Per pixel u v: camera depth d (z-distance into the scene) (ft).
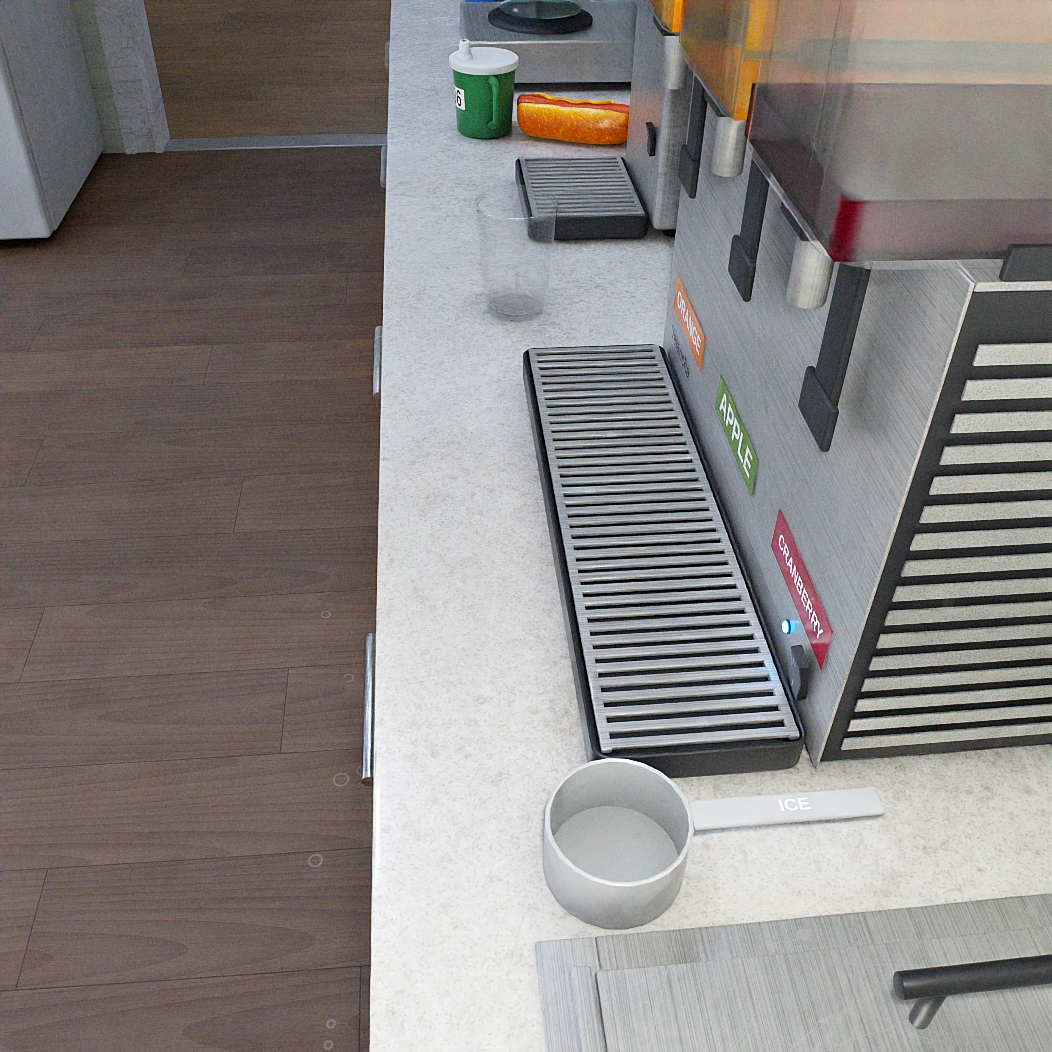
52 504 6.832
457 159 4.139
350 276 9.322
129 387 7.901
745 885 1.748
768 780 1.912
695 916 1.704
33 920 4.620
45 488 6.957
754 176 1.893
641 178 3.701
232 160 11.337
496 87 4.078
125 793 5.148
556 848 1.636
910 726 1.822
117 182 10.844
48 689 5.640
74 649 5.867
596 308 3.238
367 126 12.188
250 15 15.757
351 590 6.280
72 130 10.226
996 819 1.854
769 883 1.752
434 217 3.720
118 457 7.232
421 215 3.731
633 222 3.560
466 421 2.761
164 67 13.783
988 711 1.817
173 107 12.600
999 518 1.509
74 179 10.239
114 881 4.780
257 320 8.700
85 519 6.724
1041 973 1.444
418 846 1.793
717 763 1.877
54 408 7.672
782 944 1.653
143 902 4.705
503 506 2.496
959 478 1.450
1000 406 1.389
